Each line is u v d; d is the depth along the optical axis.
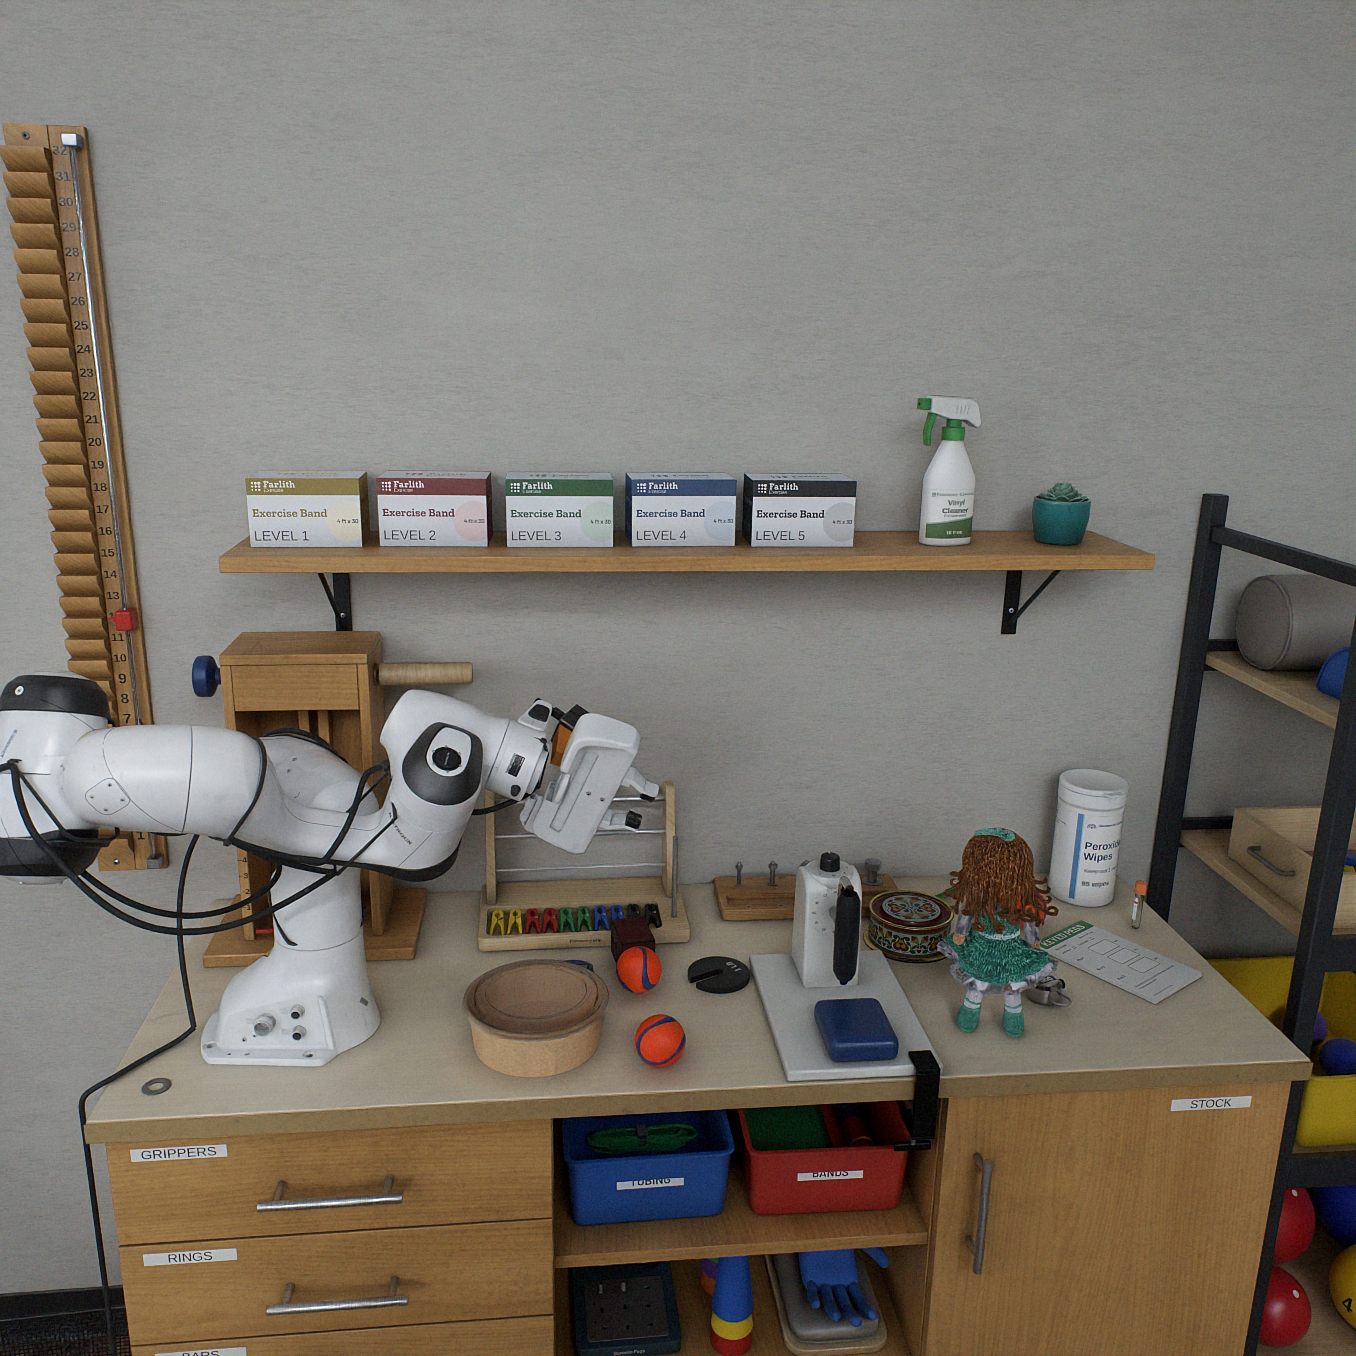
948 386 1.854
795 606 1.926
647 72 1.687
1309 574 2.006
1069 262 1.822
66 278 1.668
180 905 1.610
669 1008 1.663
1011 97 1.748
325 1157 1.471
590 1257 1.582
